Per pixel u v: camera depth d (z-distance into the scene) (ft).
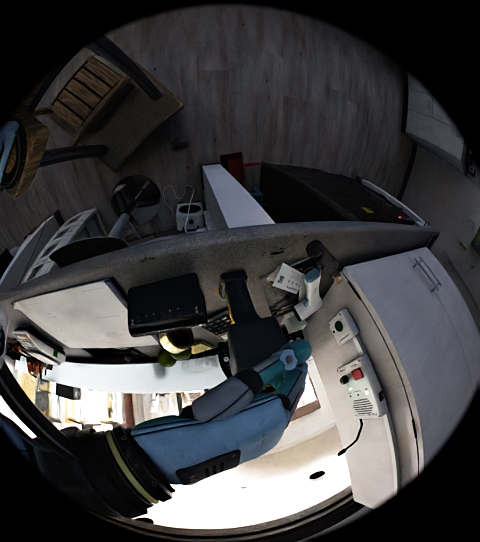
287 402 0.282
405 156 2.848
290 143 2.996
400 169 3.376
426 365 0.508
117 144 1.901
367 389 0.807
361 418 0.779
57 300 0.834
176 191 3.475
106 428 5.611
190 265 0.959
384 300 0.966
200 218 3.384
